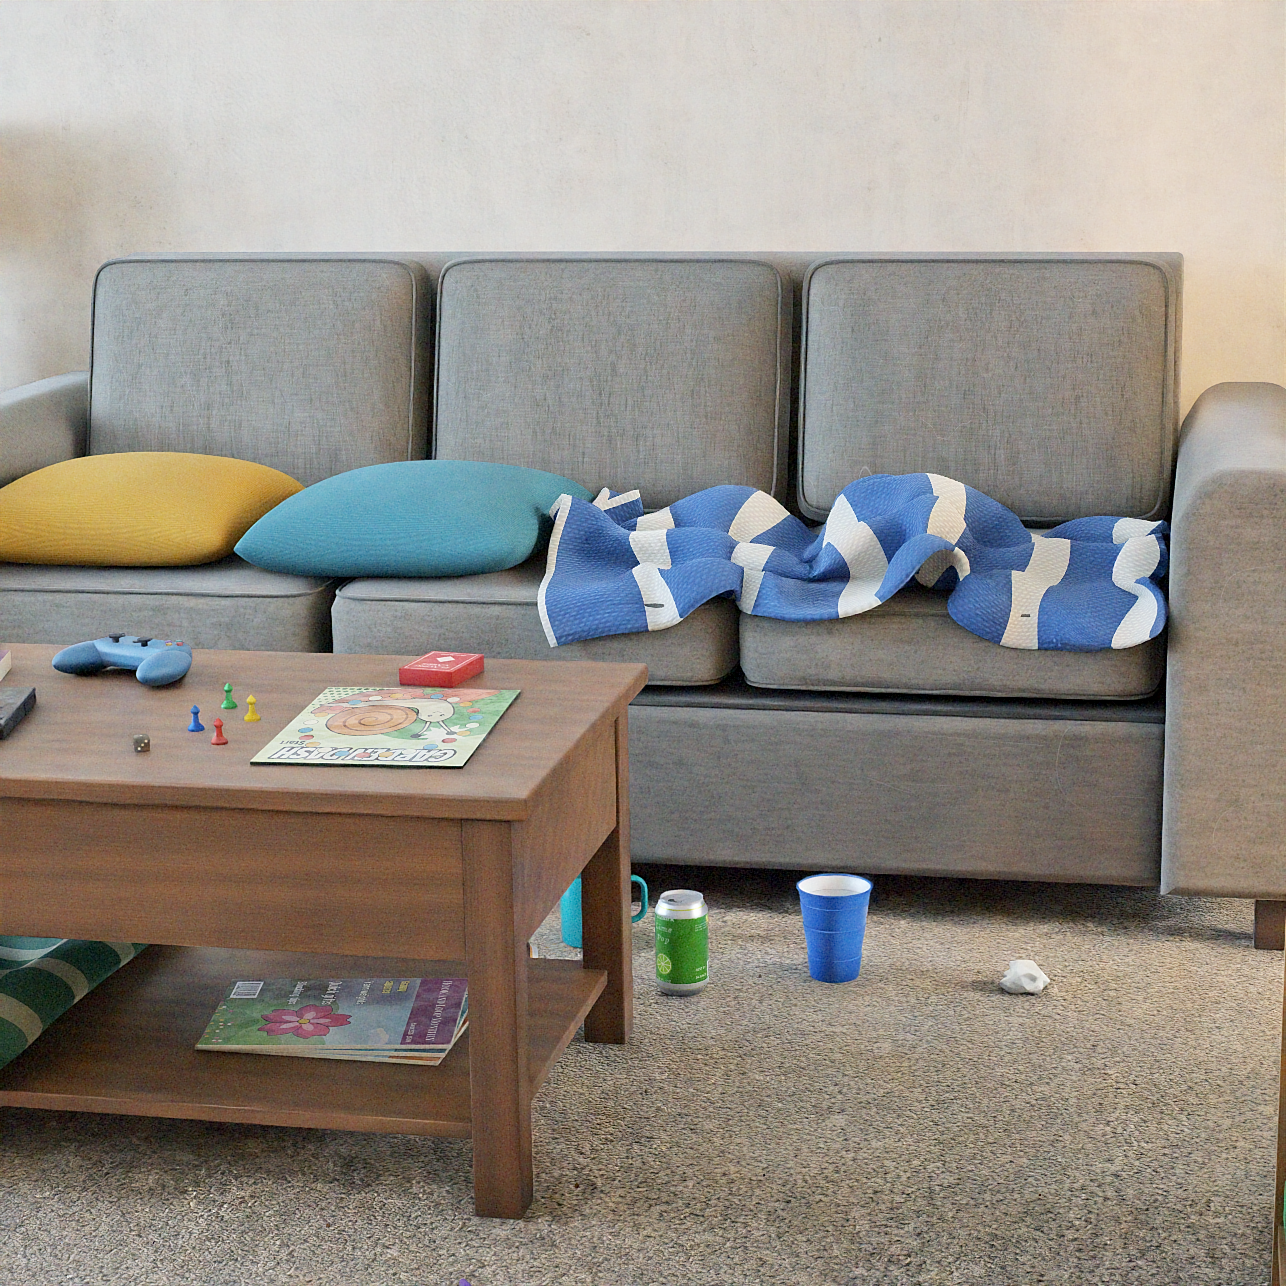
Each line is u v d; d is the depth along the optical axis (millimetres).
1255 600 3321
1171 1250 2600
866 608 3436
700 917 3298
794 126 4234
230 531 3716
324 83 4375
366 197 4402
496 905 2621
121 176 4481
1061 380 3865
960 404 3894
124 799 2663
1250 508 3298
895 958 3441
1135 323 3857
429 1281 2562
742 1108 2966
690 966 3303
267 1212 2720
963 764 3485
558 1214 2705
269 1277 2575
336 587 3736
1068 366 3864
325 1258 2614
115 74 4444
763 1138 2884
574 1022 2983
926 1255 2600
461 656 3090
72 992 2969
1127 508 3873
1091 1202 2711
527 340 4028
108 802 2668
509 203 4355
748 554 3570
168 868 2692
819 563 3571
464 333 4058
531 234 4359
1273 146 4091
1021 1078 3038
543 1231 2667
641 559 3636
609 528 3677
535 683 3036
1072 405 3862
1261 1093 2982
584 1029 3166
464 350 4057
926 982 3352
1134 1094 2986
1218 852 3400
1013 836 3492
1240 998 3277
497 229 4369
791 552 3696
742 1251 2615
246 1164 2838
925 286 3922
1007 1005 3267
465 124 4342
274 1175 2809
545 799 2757
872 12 4171
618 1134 2901
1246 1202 2704
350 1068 2851
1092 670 3429
